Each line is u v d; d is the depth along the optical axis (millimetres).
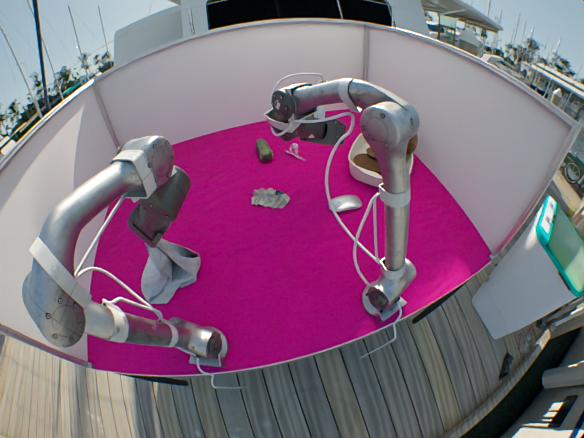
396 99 272
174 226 769
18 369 625
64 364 867
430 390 849
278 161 958
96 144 792
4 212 229
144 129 1020
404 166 307
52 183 468
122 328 212
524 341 779
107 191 195
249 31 815
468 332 1026
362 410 864
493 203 559
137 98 879
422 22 2129
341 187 838
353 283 602
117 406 783
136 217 397
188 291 610
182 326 390
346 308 558
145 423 752
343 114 338
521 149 378
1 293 176
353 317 540
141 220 383
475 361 873
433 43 537
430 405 779
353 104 321
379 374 997
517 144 389
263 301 587
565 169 2071
